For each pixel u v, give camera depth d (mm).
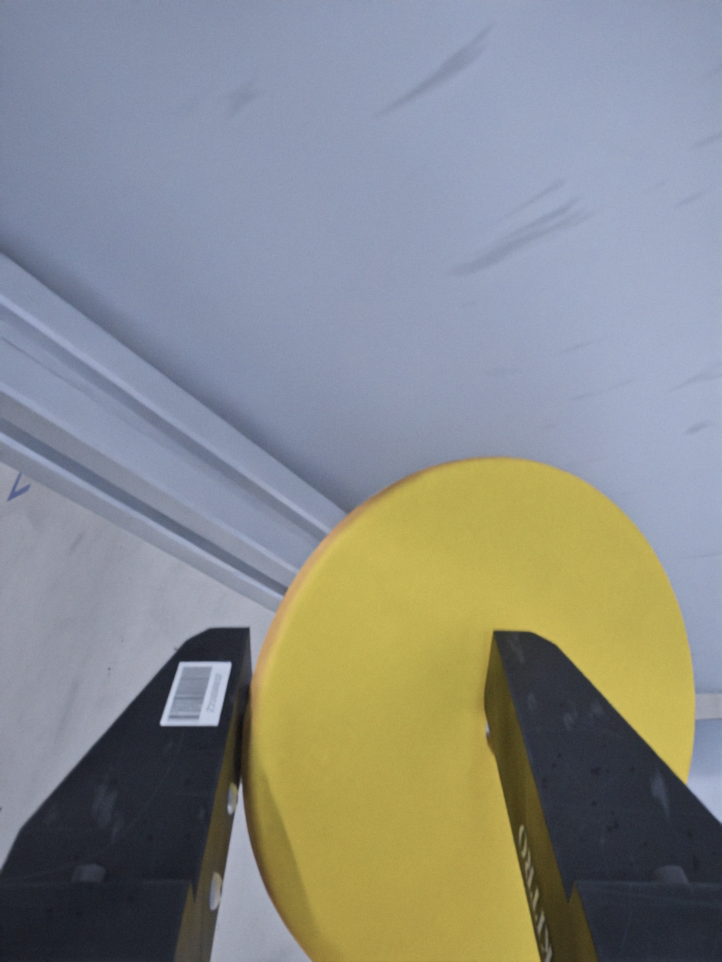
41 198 211
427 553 184
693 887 114
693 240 191
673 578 349
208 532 256
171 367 269
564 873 122
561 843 128
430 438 285
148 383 238
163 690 159
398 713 178
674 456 264
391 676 178
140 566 2673
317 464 315
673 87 160
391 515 180
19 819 2335
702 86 159
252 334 248
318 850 166
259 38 158
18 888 111
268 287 227
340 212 196
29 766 2454
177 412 246
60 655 2703
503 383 246
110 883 112
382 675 177
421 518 184
